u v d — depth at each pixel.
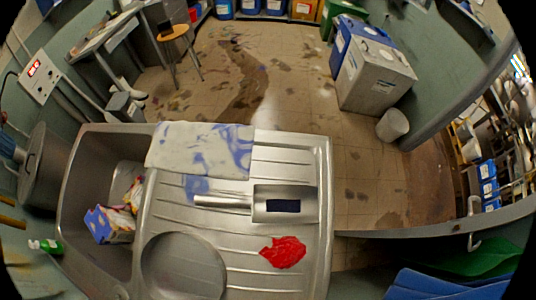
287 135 0.451
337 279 0.828
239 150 0.437
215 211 0.380
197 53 1.954
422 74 1.005
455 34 0.474
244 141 0.442
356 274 0.873
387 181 1.288
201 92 1.656
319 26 2.326
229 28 2.228
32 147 0.355
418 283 0.263
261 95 1.632
